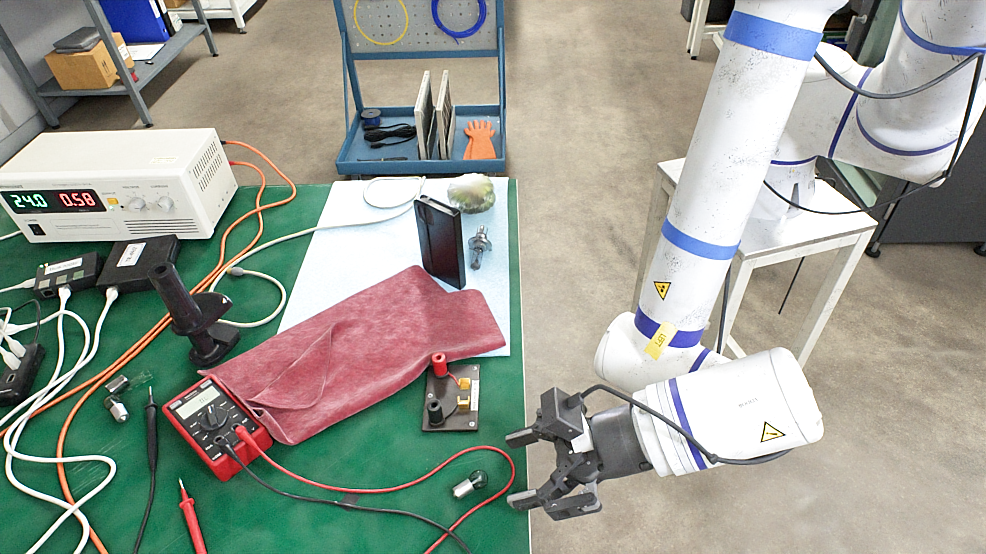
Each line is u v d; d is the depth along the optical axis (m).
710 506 1.459
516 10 4.156
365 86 3.315
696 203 0.636
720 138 0.600
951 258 2.099
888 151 0.902
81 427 0.800
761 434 0.568
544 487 0.648
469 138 2.583
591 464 0.641
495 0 2.381
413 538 0.673
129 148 1.065
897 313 1.913
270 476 0.737
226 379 0.849
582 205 2.409
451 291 0.968
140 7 3.250
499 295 0.957
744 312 1.938
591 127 2.884
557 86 3.234
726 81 0.584
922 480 1.490
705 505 1.461
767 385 0.568
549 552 1.389
